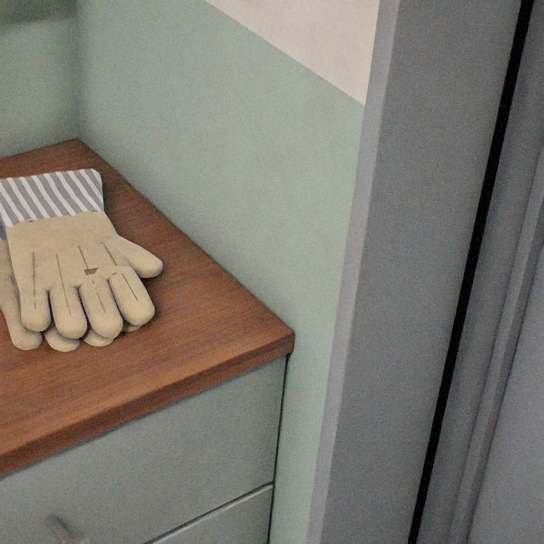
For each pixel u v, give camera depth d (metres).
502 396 1.183
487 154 0.976
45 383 0.984
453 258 1.026
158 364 1.014
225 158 1.075
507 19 0.900
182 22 1.064
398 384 1.080
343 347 1.004
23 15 1.193
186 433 1.054
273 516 1.213
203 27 1.038
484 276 1.072
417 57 0.860
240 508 1.168
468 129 0.942
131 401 0.978
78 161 1.269
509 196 1.028
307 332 1.052
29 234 1.118
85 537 0.984
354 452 1.095
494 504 1.253
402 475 1.173
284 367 1.092
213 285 1.110
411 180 0.932
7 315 1.045
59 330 1.018
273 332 1.060
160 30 1.100
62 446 0.955
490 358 1.157
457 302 1.067
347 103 0.904
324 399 1.063
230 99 1.038
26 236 1.115
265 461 1.153
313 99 0.938
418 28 0.844
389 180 0.915
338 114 0.918
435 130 0.917
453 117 0.923
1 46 1.197
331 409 1.050
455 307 1.070
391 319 1.017
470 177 0.978
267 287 1.084
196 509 1.125
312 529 1.146
